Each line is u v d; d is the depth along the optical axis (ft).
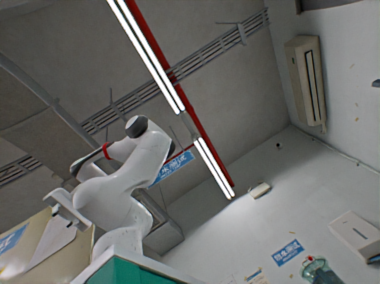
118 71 8.033
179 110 7.298
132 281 0.729
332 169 9.347
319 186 9.046
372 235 6.894
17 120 5.559
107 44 7.536
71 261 3.127
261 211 9.330
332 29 6.767
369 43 6.153
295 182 9.638
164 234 9.302
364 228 7.066
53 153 6.188
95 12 7.054
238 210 9.834
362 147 8.480
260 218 9.126
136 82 8.420
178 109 7.269
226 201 10.459
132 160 2.221
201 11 8.087
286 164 10.531
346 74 7.196
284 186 9.723
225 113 10.487
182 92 7.682
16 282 3.347
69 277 2.941
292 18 7.870
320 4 6.649
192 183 11.836
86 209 1.769
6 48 6.871
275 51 9.821
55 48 7.131
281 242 8.118
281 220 8.698
